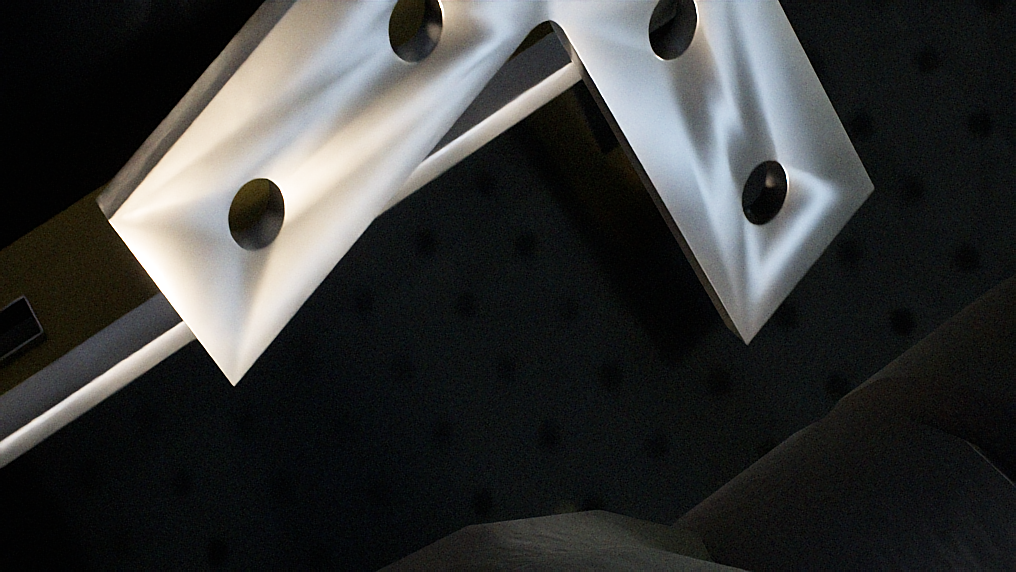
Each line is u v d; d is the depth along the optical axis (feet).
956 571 0.210
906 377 0.237
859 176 0.818
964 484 0.216
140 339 0.724
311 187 0.716
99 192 0.768
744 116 0.787
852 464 0.224
